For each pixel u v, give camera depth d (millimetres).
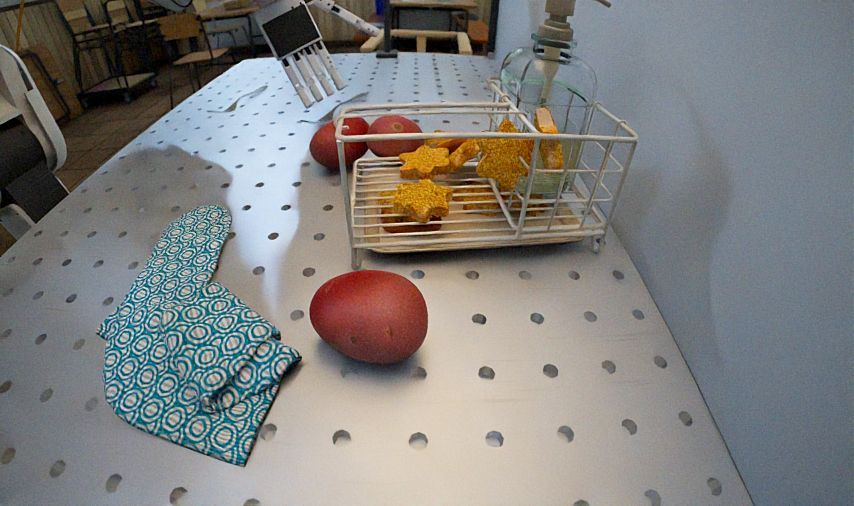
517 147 311
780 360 173
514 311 307
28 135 512
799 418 155
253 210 410
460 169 458
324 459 212
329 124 454
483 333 290
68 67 2901
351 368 270
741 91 203
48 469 182
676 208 283
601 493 193
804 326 160
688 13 244
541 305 312
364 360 247
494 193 386
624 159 367
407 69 864
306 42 515
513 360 271
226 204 420
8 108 473
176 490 190
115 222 392
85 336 267
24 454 186
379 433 227
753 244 200
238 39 4306
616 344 279
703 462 200
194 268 330
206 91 776
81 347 267
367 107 304
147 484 187
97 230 380
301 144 538
